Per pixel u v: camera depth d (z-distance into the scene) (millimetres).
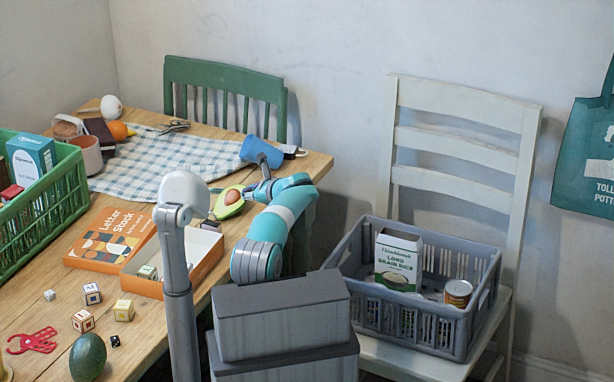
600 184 2483
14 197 2292
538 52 2434
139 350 2039
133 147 2721
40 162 2321
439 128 2668
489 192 2578
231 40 2842
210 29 2857
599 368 2810
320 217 3011
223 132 2783
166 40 2951
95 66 2996
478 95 2499
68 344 2058
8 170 2529
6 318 2131
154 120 2847
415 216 2846
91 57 2969
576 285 2711
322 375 1764
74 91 2934
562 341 2823
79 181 2406
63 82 2880
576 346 2809
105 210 2425
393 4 2551
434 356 2431
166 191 1726
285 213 1993
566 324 2788
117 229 2357
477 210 2740
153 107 3106
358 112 2762
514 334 2889
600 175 2471
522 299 2816
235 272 1896
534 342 2870
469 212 2755
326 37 2692
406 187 2811
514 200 2542
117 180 2582
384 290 2390
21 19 2664
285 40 2757
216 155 2678
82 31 2903
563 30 2378
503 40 2461
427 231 2590
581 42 2372
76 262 2265
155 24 2941
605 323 2727
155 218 1697
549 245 2688
